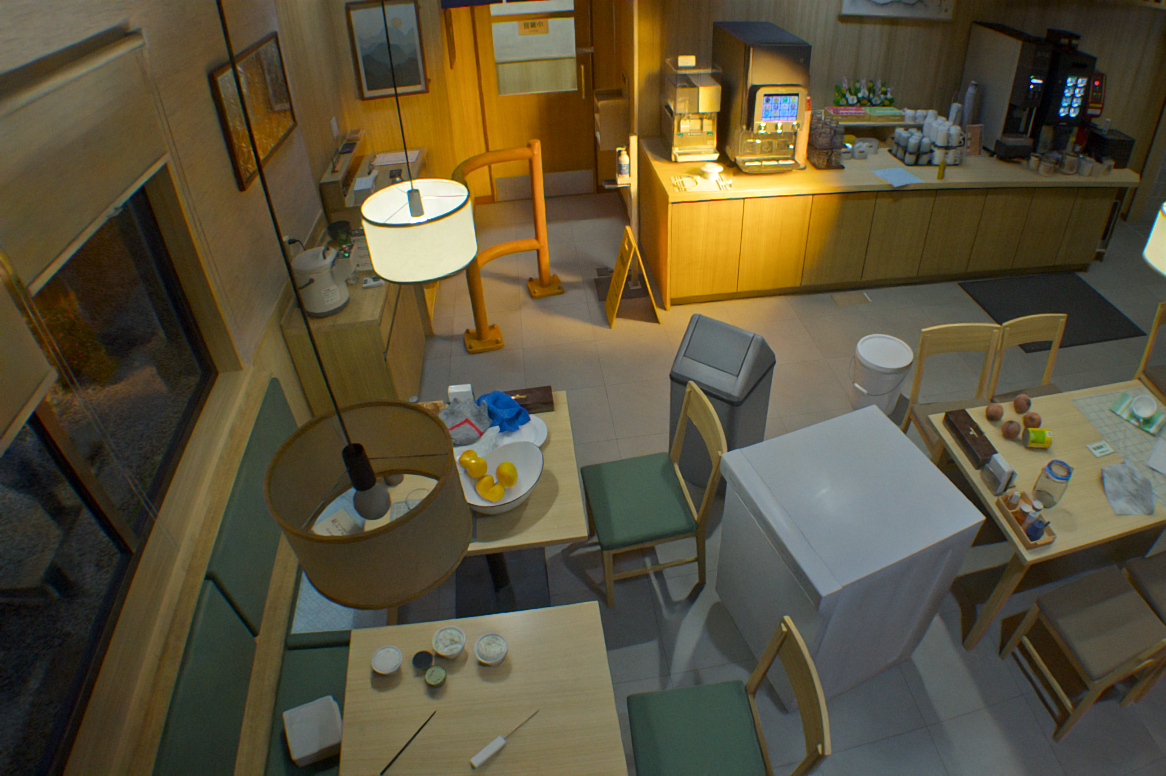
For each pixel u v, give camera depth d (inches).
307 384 120.39
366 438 46.26
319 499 45.33
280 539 99.21
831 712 94.34
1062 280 195.87
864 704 95.12
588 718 66.89
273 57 111.95
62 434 56.29
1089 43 192.93
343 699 77.33
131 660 56.95
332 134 153.11
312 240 134.28
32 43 48.91
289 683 78.33
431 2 155.75
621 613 108.53
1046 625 89.19
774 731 92.28
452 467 40.95
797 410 148.30
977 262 189.02
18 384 45.89
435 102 171.55
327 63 149.95
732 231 168.06
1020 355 164.85
